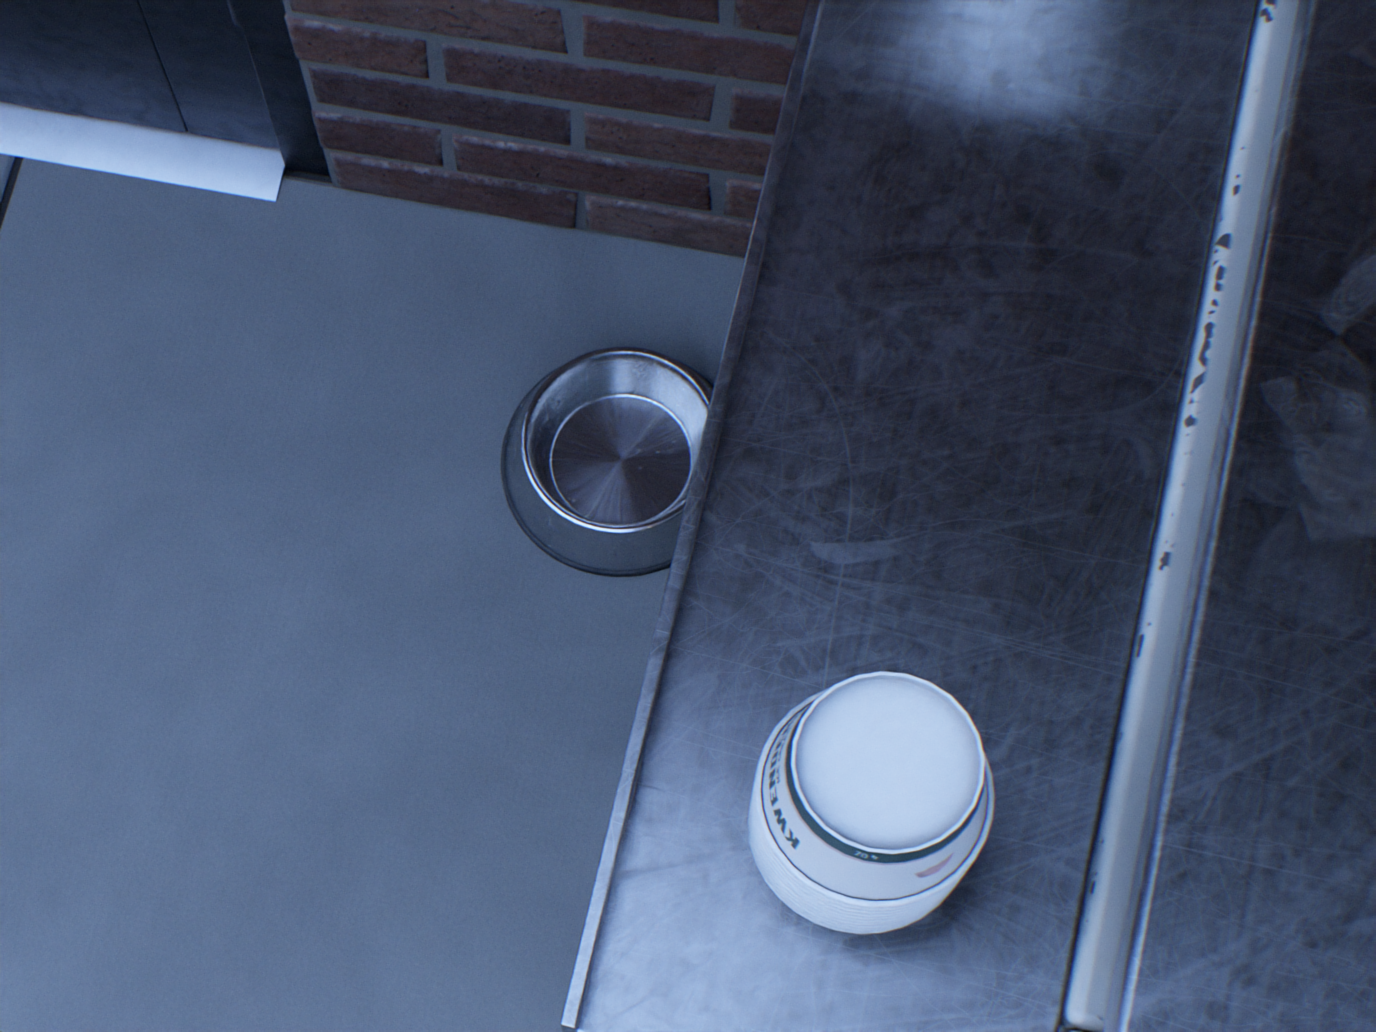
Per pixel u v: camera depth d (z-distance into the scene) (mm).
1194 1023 763
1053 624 846
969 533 861
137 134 1952
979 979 817
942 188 899
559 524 1753
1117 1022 770
